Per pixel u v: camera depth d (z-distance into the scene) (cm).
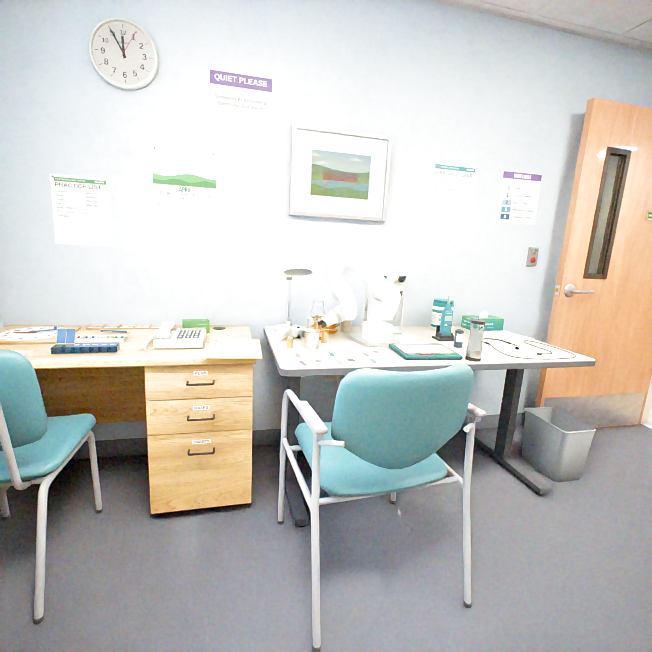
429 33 202.7
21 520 158.7
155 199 187.6
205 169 190.2
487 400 261.8
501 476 209.0
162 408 151.7
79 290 187.9
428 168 217.9
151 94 178.3
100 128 176.2
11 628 115.5
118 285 191.7
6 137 168.5
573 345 250.7
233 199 196.3
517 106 223.1
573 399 260.3
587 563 152.2
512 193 233.7
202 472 161.2
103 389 195.7
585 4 196.6
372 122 205.1
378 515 173.4
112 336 168.9
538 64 220.9
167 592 130.2
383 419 109.4
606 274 244.7
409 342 191.9
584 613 130.5
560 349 193.7
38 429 115.5
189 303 201.7
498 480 205.2
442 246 230.0
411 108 208.6
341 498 120.9
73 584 131.2
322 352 165.2
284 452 157.3
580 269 239.5
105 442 205.6
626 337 260.5
